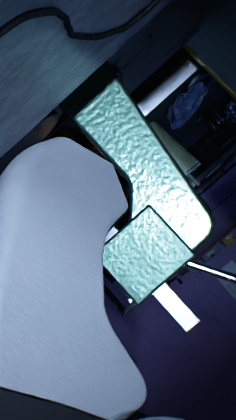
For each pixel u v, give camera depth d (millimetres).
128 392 109
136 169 1198
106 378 109
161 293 1195
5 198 132
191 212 1179
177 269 1167
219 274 1257
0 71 736
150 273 1173
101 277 126
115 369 111
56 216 133
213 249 7501
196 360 7615
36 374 102
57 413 96
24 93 845
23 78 801
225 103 3197
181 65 2209
